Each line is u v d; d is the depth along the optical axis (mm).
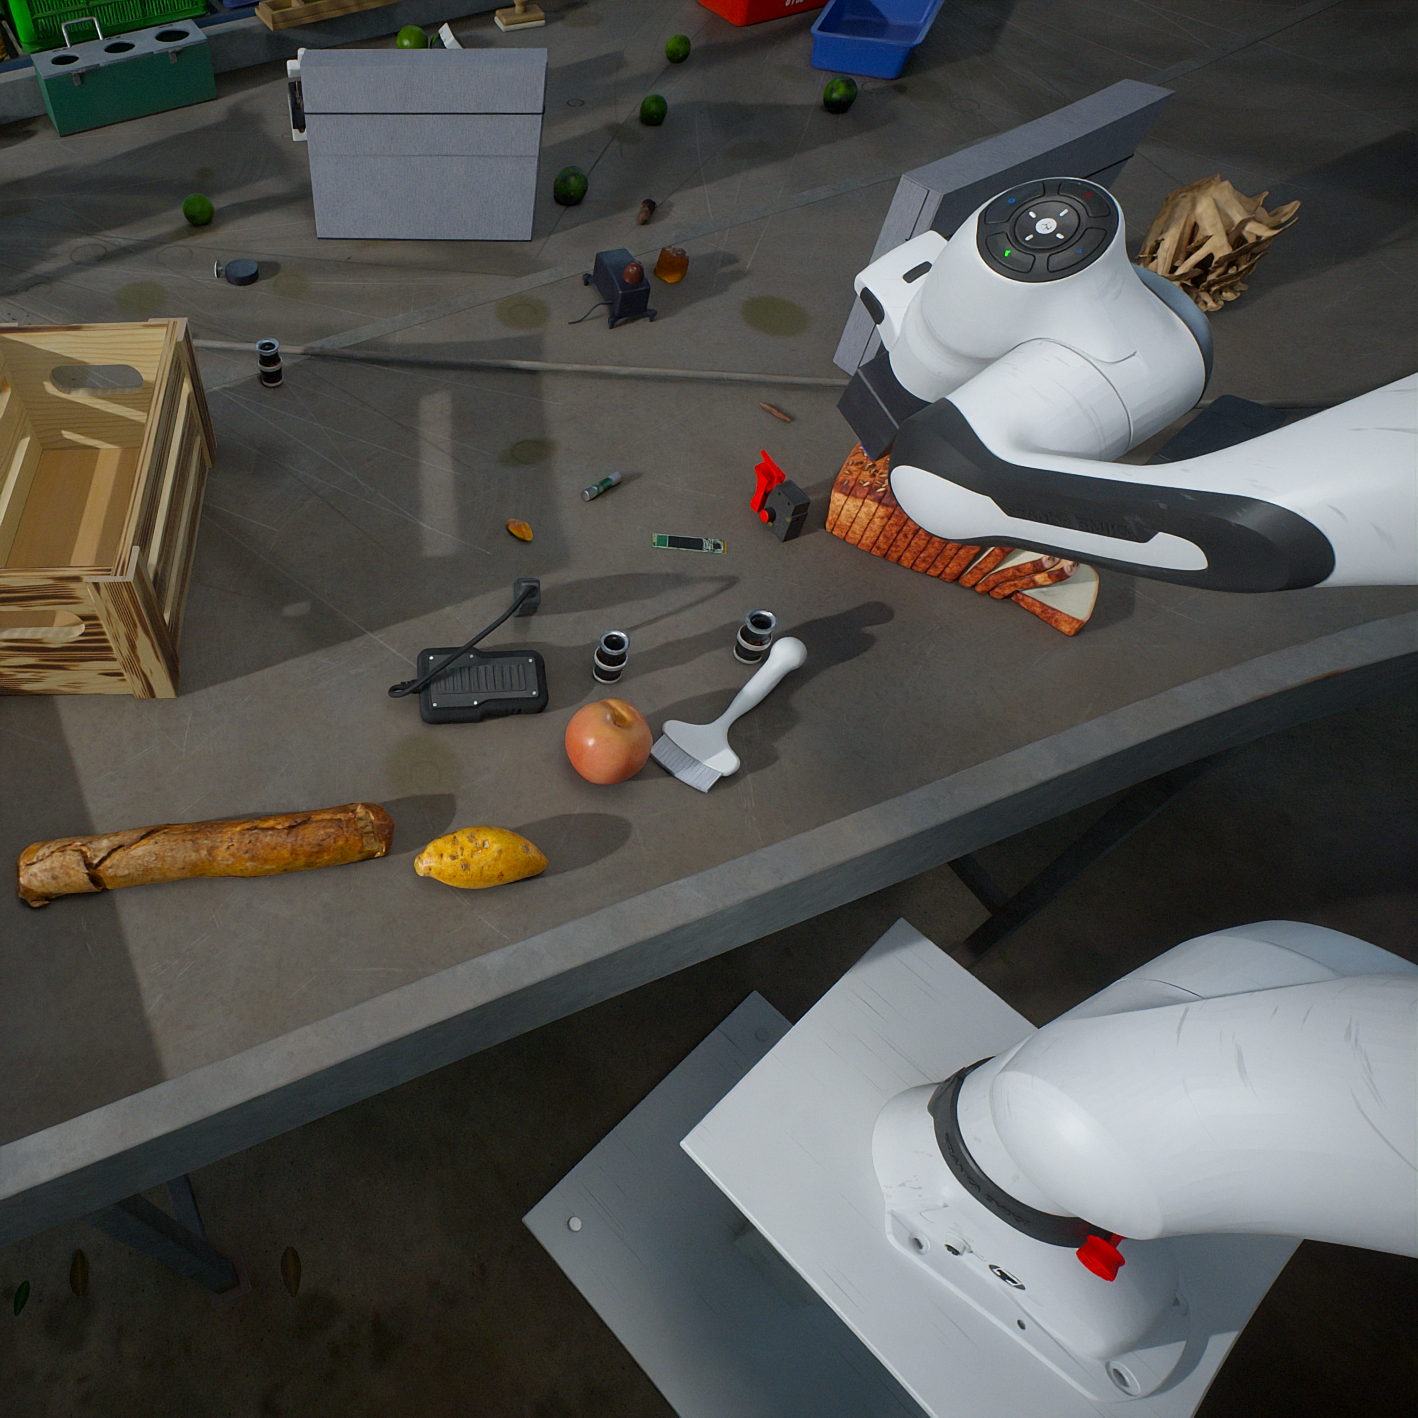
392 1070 780
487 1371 1237
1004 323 617
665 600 1055
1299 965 589
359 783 934
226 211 1585
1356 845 1614
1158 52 1720
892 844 802
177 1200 1202
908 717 952
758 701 955
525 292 1412
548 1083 1440
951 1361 791
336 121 1377
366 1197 1362
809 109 1703
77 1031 806
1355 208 1402
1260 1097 506
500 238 1489
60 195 1640
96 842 858
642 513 1135
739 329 1335
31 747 977
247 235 1539
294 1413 1220
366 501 1170
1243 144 1528
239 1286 1300
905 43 1692
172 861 853
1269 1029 510
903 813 814
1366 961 592
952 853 899
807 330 1327
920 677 979
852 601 1042
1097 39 1774
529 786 924
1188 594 1027
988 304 608
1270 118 1558
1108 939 1531
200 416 1155
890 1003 959
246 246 1520
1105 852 1186
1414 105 1518
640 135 1673
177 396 1070
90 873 855
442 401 1275
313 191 1462
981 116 1657
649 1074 1442
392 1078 797
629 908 774
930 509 643
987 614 1023
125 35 1772
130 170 1681
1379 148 1473
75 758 966
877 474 1039
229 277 1450
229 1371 1249
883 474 1034
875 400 788
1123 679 967
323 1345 1261
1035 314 602
